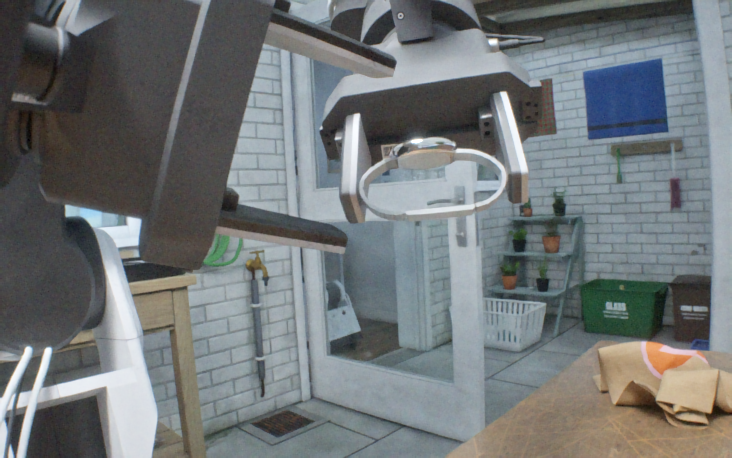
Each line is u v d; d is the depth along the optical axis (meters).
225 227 0.194
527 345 3.204
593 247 3.742
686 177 3.226
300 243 0.211
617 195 3.584
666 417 0.525
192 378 1.570
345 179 0.246
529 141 4.064
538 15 3.902
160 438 1.604
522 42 0.345
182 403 1.556
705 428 0.505
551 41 3.847
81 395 0.379
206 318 2.205
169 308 1.517
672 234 3.316
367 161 0.283
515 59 4.088
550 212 3.979
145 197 0.171
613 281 3.604
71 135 0.155
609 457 0.481
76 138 0.156
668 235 3.336
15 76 0.081
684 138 3.211
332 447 2.041
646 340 3.092
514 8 3.360
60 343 0.379
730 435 0.478
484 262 3.879
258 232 0.200
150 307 1.473
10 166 0.173
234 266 2.319
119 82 0.159
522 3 3.314
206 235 0.180
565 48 3.771
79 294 0.390
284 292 2.521
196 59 0.165
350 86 0.277
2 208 0.343
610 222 3.636
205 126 0.171
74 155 0.158
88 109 0.156
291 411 2.430
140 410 0.393
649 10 3.214
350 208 0.245
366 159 0.280
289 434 2.170
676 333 3.001
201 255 0.187
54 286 0.375
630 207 3.522
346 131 0.268
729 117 2.055
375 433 2.154
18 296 0.354
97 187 0.163
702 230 3.166
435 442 2.026
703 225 3.160
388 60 0.212
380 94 0.269
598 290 3.344
